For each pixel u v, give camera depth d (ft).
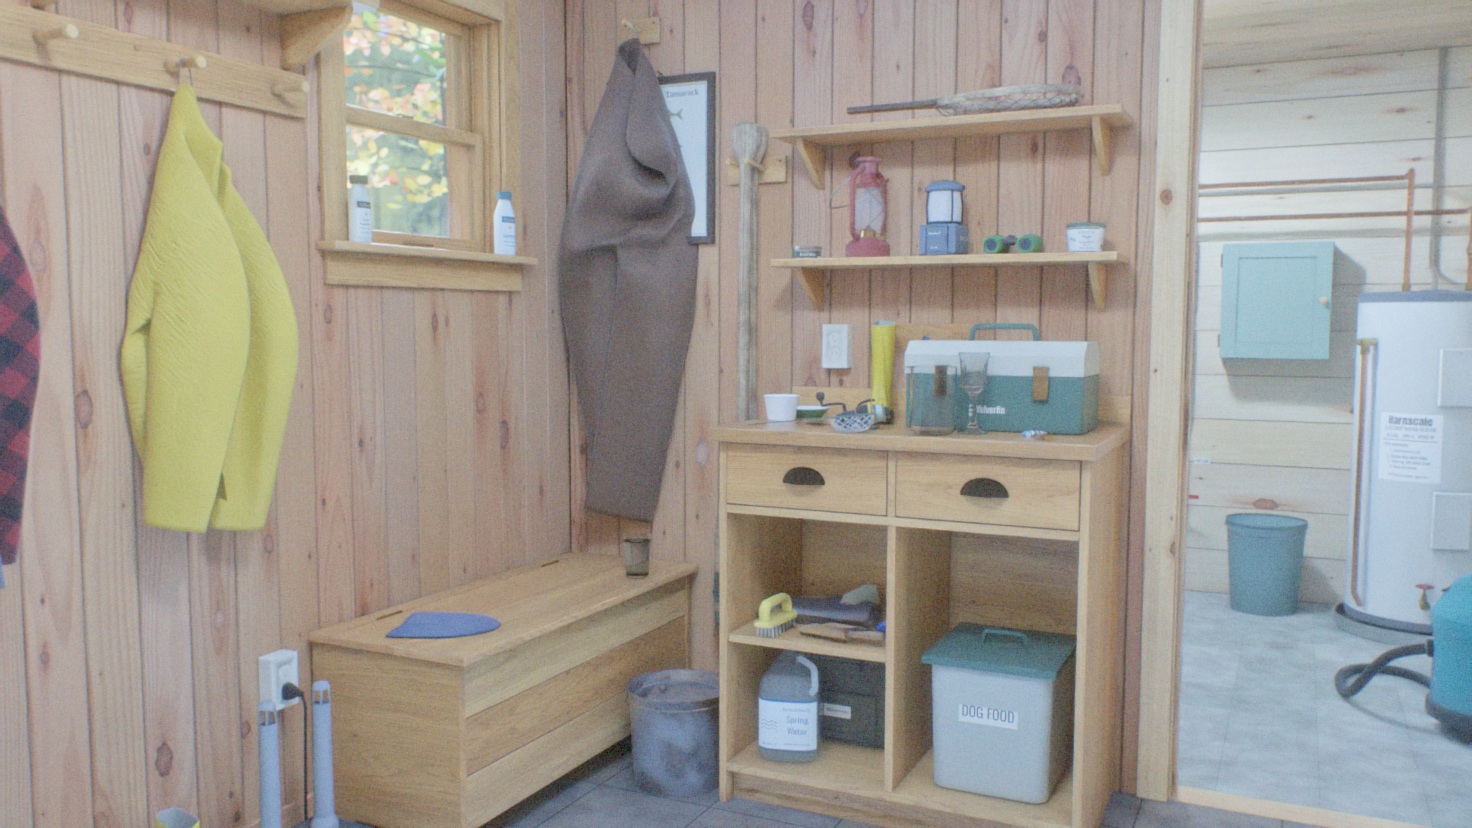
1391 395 13.525
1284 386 15.548
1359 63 14.892
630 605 9.833
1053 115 8.492
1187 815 8.844
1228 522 15.138
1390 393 13.535
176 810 6.953
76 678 6.814
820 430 8.544
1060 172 9.139
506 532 10.489
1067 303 9.189
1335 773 9.675
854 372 10.009
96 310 6.840
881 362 9.335
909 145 9.651
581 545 11.373
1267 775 9.629
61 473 6.684
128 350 6.923
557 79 10.934
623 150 10.265
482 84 10.211
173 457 6.915
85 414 6.803
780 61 10.094
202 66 7.022
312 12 7.834
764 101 10.187
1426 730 10.700
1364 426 13.727
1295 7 12.649
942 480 8.097
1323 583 15.519
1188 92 8.644
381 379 8.987
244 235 7.366
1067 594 9.283
